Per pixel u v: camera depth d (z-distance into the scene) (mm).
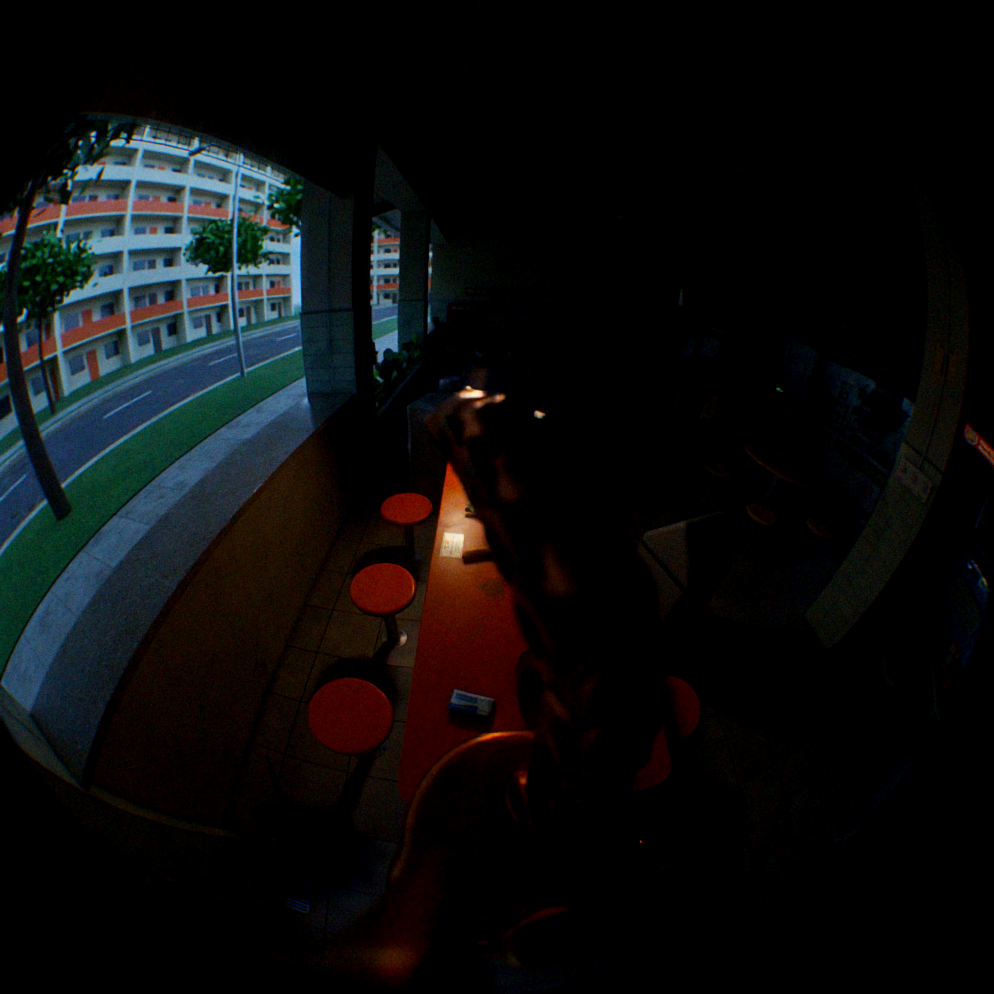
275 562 1409
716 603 1734
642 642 217
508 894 155
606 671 202
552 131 2418
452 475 1621
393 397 3457
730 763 784
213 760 632
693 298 6589
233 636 1006
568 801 218
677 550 1202
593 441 3941
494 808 325
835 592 1200
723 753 850
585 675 211
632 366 8251
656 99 1248
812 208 1452
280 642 1372
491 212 6149
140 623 527
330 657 1419
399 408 3731
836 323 2448
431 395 2393
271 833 501
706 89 784
